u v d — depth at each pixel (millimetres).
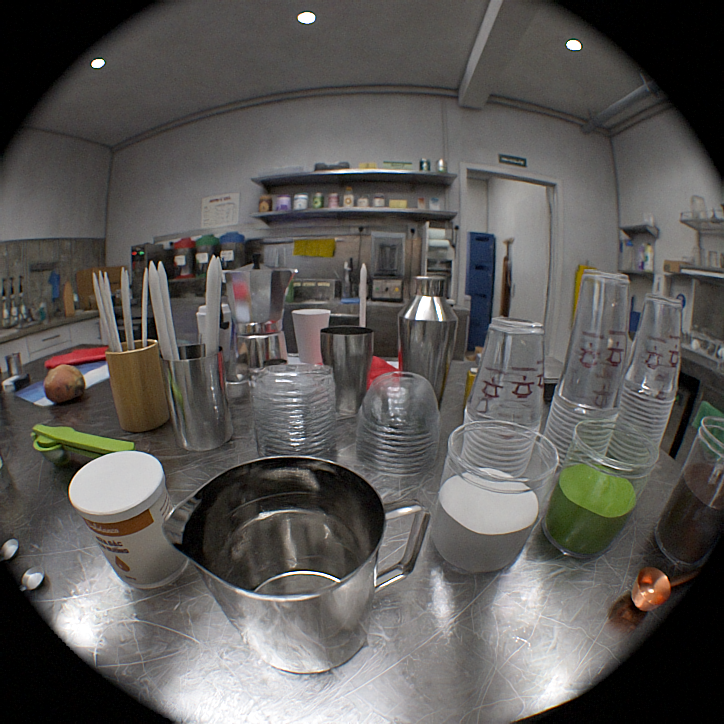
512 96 1785
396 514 150
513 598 160
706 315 1090
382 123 2090
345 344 434
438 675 111
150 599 143
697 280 1138
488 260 4171
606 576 150
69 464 267
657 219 1478
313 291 2226
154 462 190
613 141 1746
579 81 1231
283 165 2073
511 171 2059
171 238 2529
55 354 759
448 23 1059
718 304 958
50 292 1963
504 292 3716
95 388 512
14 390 434
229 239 2169
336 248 2414
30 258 1638
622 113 1349
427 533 238
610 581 144
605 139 1791
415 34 1231
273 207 2378
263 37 1228
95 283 322
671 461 268
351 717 85
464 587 178
